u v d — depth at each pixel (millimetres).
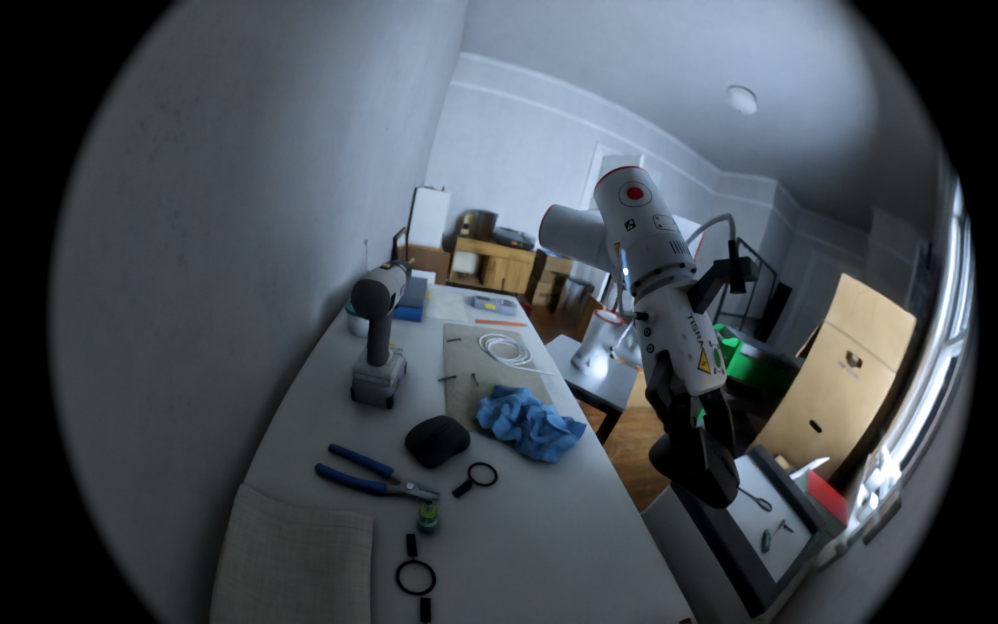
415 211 2219
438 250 2392
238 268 271
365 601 168
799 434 883
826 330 834
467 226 2865
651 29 1147
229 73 112
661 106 2366
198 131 116
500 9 1356
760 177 2739
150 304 113
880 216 1043
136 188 62
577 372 1012
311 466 308
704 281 223
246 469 282
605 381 999
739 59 968
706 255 3863
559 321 3113
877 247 1163
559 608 220
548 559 285
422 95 1265
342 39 293
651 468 1409
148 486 71
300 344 533
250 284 310
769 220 2747
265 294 360
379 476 340
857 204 1374
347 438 378
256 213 286
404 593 204
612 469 457
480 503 349
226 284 248
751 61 905
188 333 178
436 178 2909
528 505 362
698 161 3355
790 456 896
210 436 207
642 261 258
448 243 3276
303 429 357
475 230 2947
